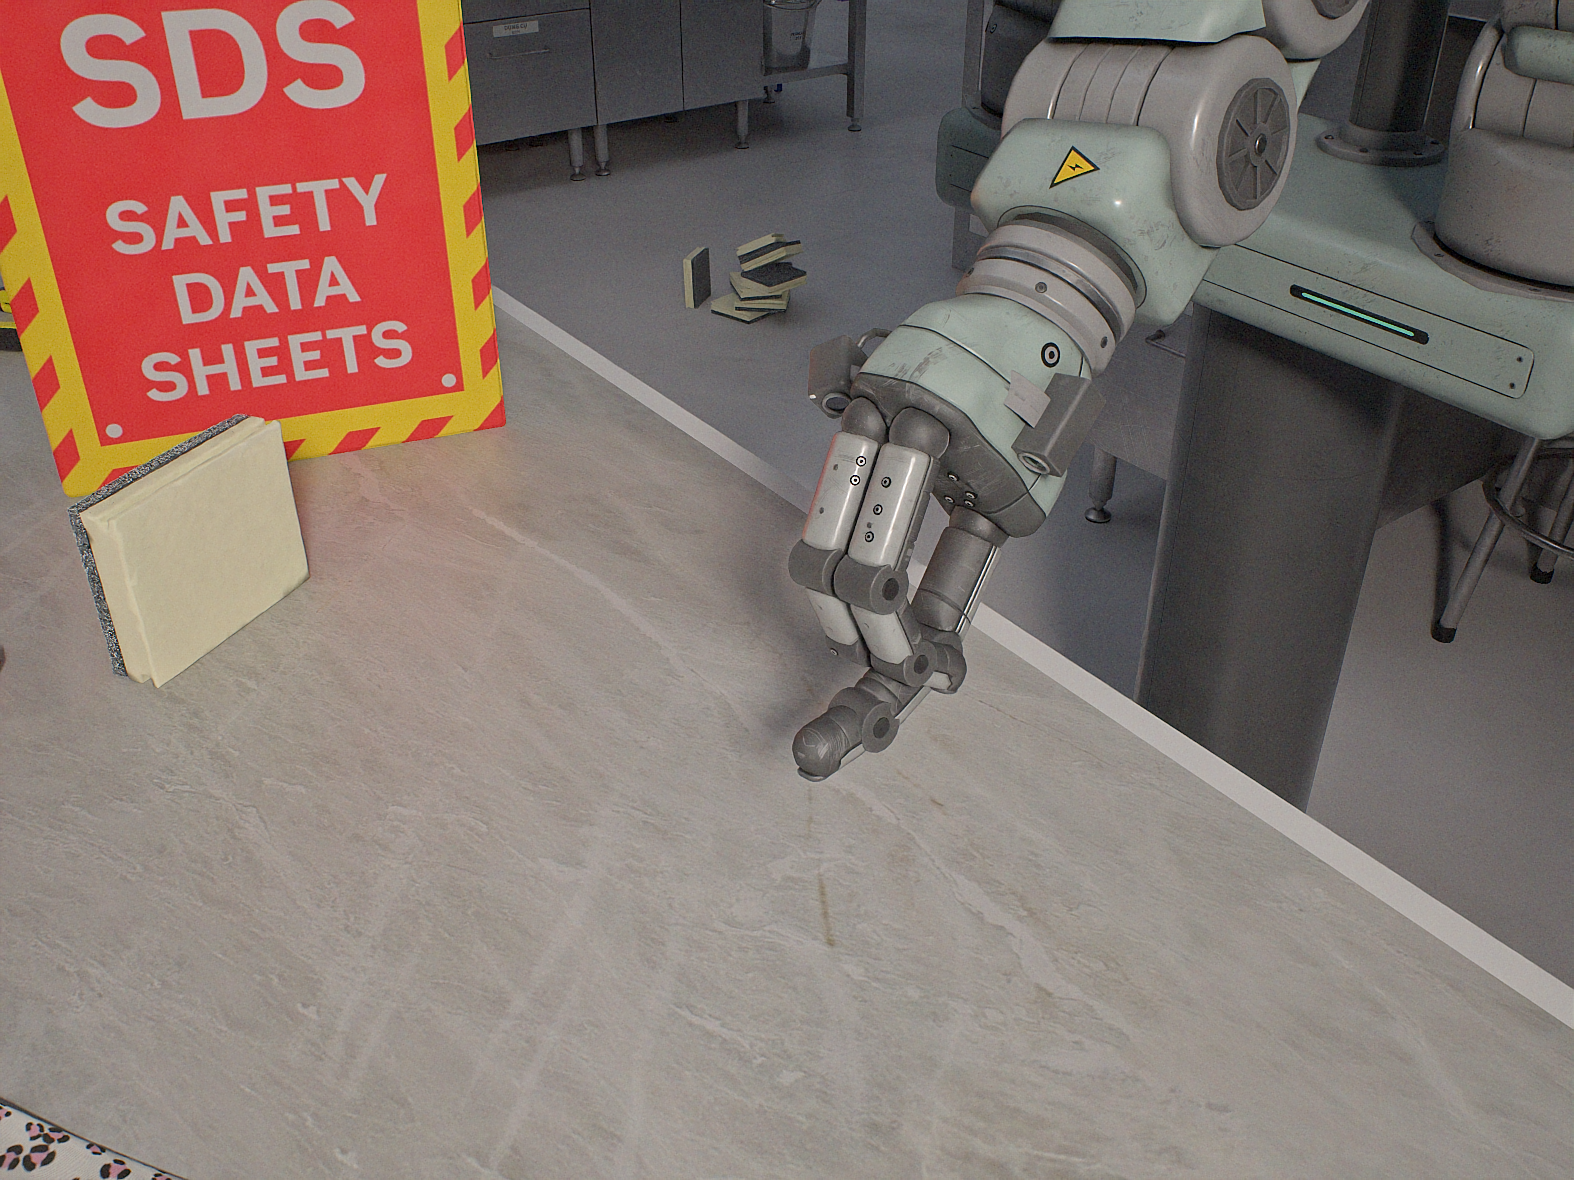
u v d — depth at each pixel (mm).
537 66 3739
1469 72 832
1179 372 2061
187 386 826
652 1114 473
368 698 668
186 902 554
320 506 825
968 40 3132
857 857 578
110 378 807
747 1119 471
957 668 498
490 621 724
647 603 739
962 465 477
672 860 576
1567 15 774
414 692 672
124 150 754
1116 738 645
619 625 721
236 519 697
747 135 4424
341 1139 463
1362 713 1919
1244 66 480
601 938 540
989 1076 486
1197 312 1105
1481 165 824
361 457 878
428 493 839
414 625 720
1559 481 2378
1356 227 910
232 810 600
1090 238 488
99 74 732
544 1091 480
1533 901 1618
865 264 3423
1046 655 705
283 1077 484
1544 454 2074
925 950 535
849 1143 464
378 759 630
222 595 699
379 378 867
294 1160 457
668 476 859
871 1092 481
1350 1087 483
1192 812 602
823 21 5994
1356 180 999
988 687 678
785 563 773
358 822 594
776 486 854
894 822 596
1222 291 977
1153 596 1239
